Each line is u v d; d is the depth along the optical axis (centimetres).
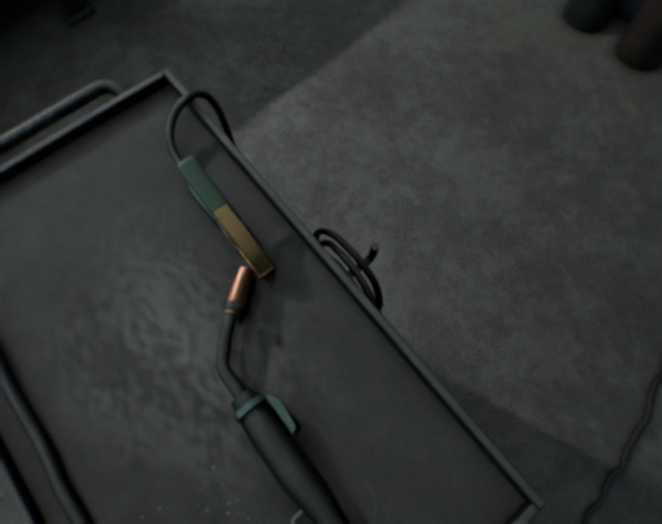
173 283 66.7
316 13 201.7
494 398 145.1
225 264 67.8
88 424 59.9
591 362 149.4
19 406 58.9
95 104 183.8
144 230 69.7
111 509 56.4
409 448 59.1
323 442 59.3
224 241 69.1
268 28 198.5
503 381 147.0
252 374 62.2
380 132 180.3
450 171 174.2
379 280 158.6
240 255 68.3
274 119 182.1
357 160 175.7
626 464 138.6
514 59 193.3
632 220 167.4
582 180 173.1
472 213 168.0
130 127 76.2
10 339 63.7
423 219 167.0
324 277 67.2
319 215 167.3
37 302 65.6
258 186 71.6
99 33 197.0
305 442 59.3
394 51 194.5
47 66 190.6
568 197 170.5
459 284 158.3
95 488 57.2
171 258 68.1
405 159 176.0
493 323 153.6
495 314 154.7
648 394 145.0
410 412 60.7
